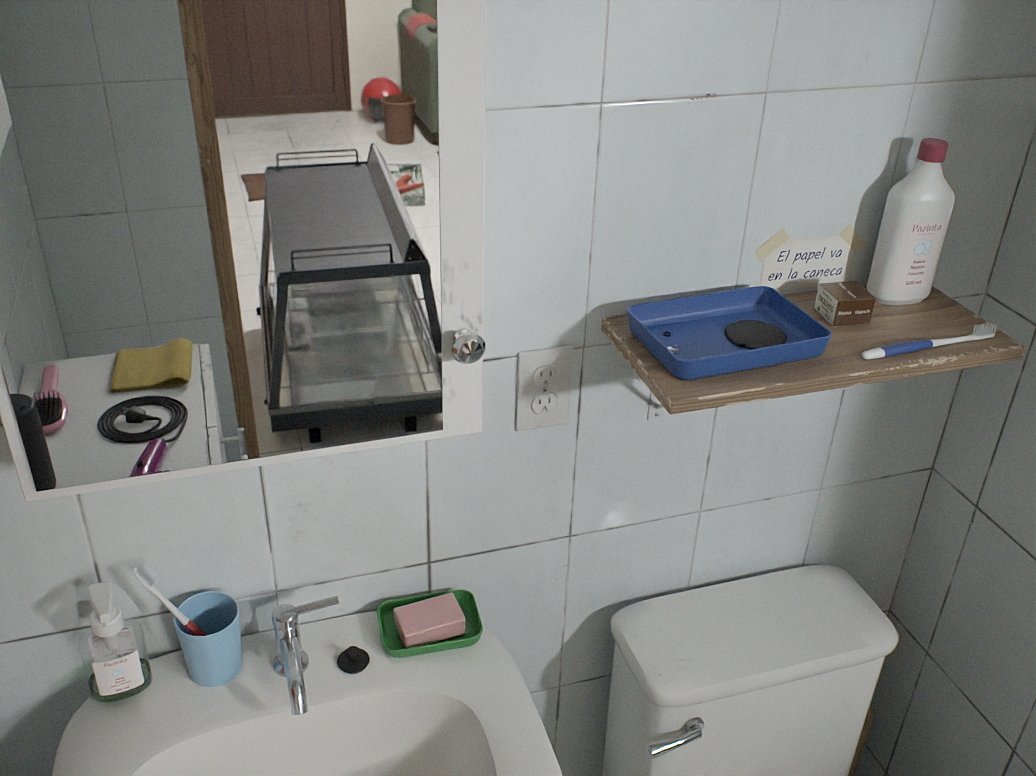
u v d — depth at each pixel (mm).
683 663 1350
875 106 1174
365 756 1233
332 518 1238
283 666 1229
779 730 1430
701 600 1456
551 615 1448
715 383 1079
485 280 1133
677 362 1065
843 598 1467
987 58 1187
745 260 1230
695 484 1402
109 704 1184
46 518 1117
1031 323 1313
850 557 1591
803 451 1434
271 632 1290
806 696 1407
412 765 1236
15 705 1236
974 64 1186
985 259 1352
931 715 1627
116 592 1196
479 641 1287
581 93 1054
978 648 1497
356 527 1257
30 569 1144
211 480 1157
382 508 1254
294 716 1193
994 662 1468
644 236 1168
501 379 1209
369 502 1243
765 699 1380
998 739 1483
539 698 1534
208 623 1238
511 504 1316
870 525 1566
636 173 1122
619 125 1086
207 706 1186
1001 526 1417
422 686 1222
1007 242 1334
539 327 1188
